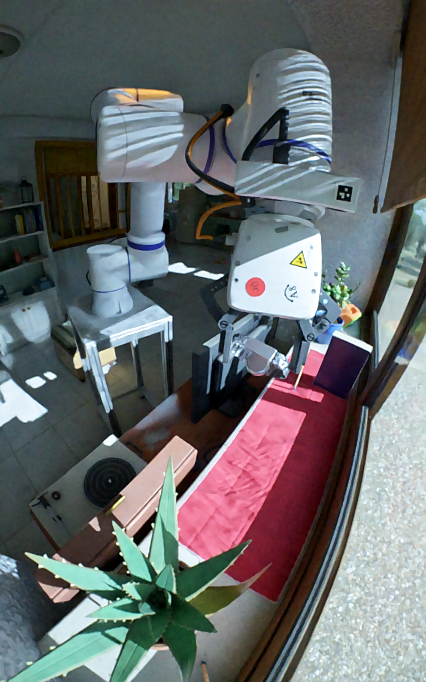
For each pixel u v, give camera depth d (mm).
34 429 1379
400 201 339
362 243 971
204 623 130
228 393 848
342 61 594
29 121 1451
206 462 753
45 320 2294
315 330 253
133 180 266
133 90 485
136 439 808
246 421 554
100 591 166
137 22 576
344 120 751
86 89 1214
